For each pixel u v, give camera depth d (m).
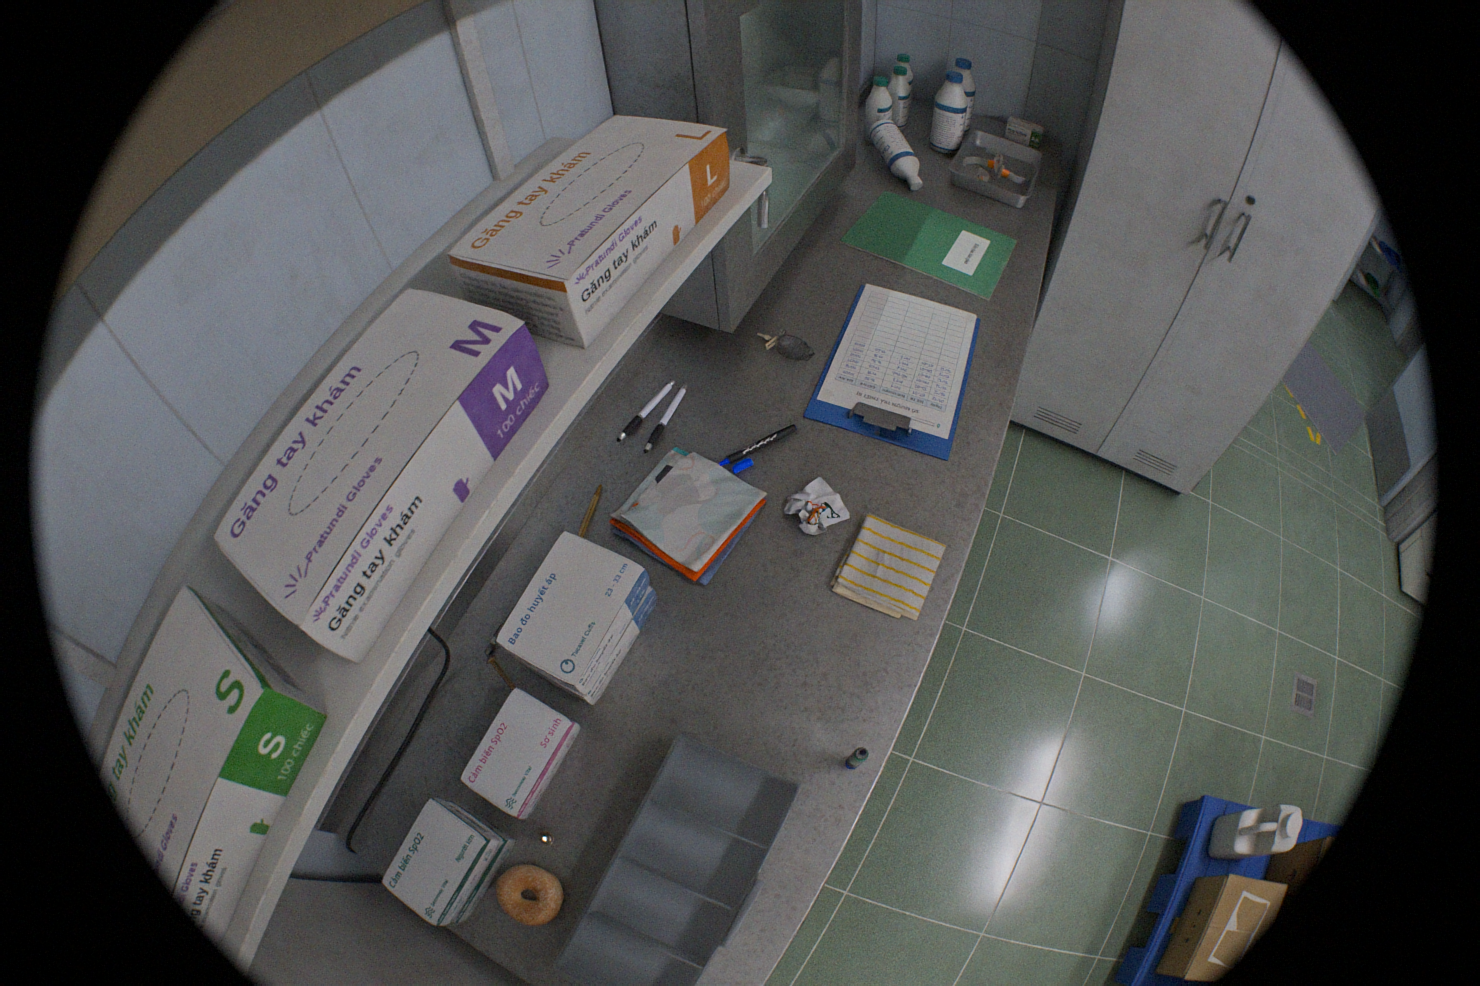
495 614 0.834
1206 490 1.853
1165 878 1.154
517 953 0.577
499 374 0.376
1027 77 1.391
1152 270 1.285
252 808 0.249
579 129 0.695
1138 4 0.776
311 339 0.477
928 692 1.599
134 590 0.342
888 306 1.103
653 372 1.049
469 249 0.428
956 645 1.663
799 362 1.044
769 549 0.868
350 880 0.713
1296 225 0.914
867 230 1.224
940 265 1.158
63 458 0.250
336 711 0.313
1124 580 1.713
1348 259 0.856
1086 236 1.328
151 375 0.322
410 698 0.764
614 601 0.733
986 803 1.414
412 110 0.464
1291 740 1.311
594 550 0.770
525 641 0.709
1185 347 1.389
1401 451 1.574
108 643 0.313
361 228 0.480
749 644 0.798
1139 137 1.036
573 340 0.449
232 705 0.247
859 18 0.959
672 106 0.694
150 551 0.356
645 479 0.932
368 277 0.513
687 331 1.096
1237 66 0.736
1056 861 1.291
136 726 0.231
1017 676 1.596
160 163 0.255
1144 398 1.605
